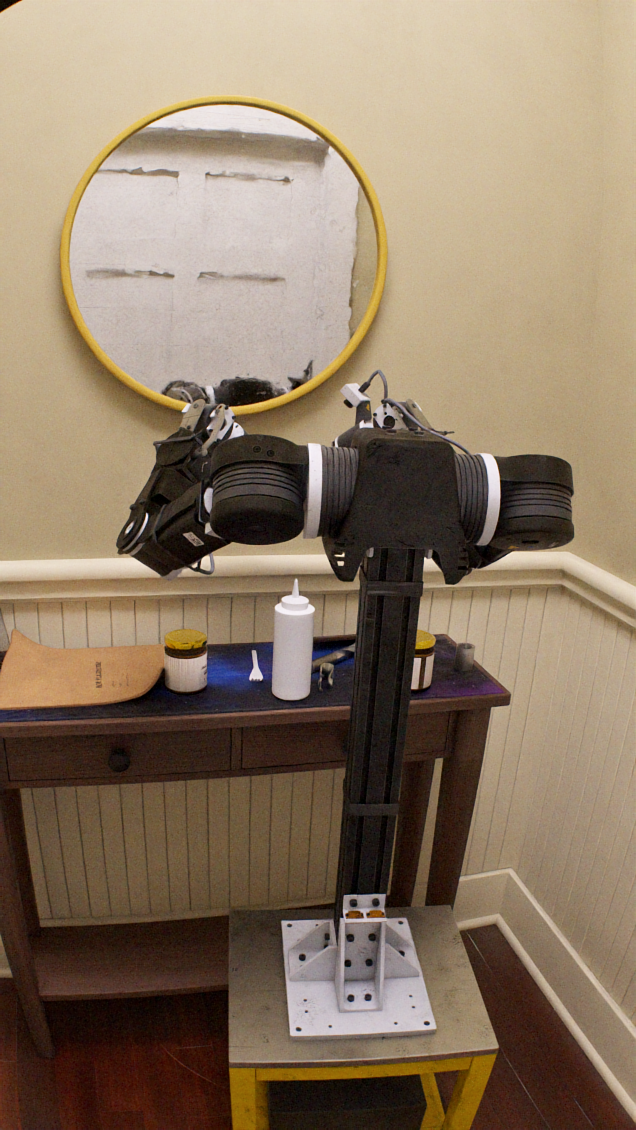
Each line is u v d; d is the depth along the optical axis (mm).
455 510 807
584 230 1361
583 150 1308
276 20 1091
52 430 1223
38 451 1227
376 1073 912
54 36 996
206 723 1119
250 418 1309
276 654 1167
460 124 1236
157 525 916
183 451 1010
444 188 1269
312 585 1420
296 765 1229
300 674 1168
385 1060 902
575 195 1334
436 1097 1162
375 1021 954
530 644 1611
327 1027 939
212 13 1058
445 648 1429
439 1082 1333
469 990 1027
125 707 1121
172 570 982
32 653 1241
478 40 1186
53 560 1285
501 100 1238
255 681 1229
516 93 1239
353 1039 931
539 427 1462
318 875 1650
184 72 1088
